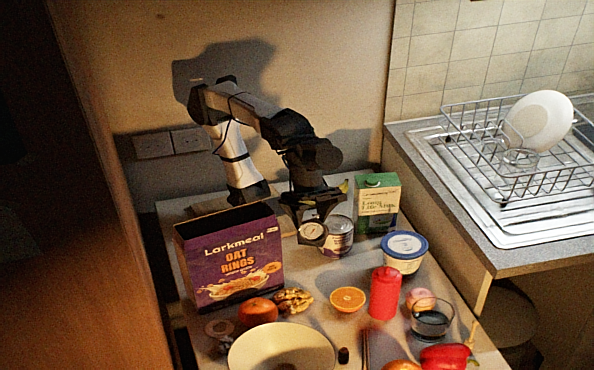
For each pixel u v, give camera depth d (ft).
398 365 4.416
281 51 5.243
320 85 5.583
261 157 6.046
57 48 2.621
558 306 6.318
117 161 4.939
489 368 4.662
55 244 3.434
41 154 2.986
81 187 3.185
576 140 5.801
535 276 6.572
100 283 3.749
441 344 4.572
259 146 5.940
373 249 5.556
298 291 5.146
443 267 5.592
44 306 3.788
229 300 5.057
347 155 6.280
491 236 4.906
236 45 5.110
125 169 5.785
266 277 5.041
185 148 5.724
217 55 5.138
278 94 5.553
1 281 3.550
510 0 5.344
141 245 5.084
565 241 4.874
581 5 5.547
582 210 5.132
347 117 5.921
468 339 4.753
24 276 3.562
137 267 3.774
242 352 4.563
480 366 4.675
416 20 5.279
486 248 4.829
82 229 3.397
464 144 5.812
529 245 4.838
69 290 3.733
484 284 4.972
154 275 6.193
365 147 6.255
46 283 3.645
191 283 4.725
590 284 5.737
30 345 4.033
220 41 5.052
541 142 5.314
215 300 4.983
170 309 7.474
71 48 3.266
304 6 4.994
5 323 3.821
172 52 5.029
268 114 4.534
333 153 4.352
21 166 3.011
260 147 5.952
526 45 5.732
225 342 4.731
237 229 4.527
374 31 5.304
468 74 5.826
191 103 5.029
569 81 6.175
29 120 2.839
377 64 5.556
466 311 5.046
